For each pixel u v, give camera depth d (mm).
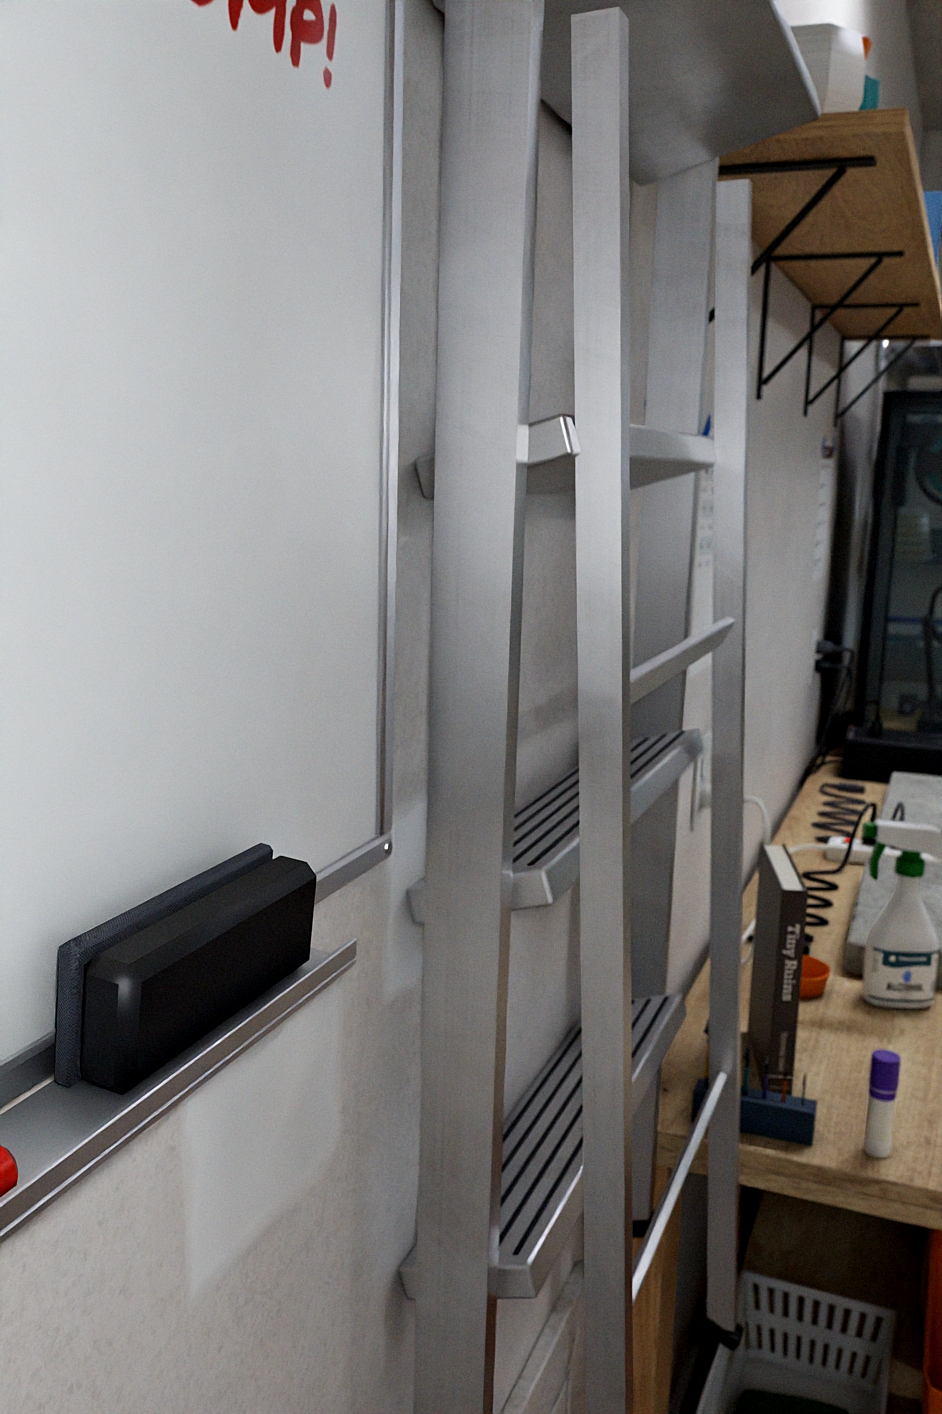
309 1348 654
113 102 404
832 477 2662
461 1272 719
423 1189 719
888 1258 1962
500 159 602
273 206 498
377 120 573
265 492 513
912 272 1733
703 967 1601
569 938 1054
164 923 427
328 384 553
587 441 642
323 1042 633
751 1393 1617
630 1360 739
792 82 854
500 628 643
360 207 565
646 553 1053
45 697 400
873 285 1860
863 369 3095
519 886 684
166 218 435
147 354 432
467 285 618
